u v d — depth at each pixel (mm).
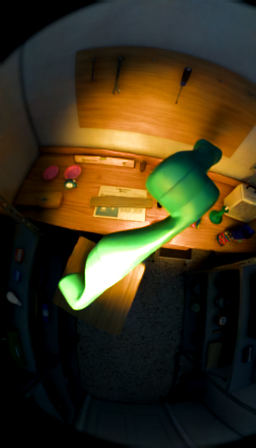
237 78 389
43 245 862
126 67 377
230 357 774
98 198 769
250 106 512
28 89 287
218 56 310
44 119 549
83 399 469
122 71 395
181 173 194
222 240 824
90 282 270
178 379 1037
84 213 732
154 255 1524
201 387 869
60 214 687
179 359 1182
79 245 660
